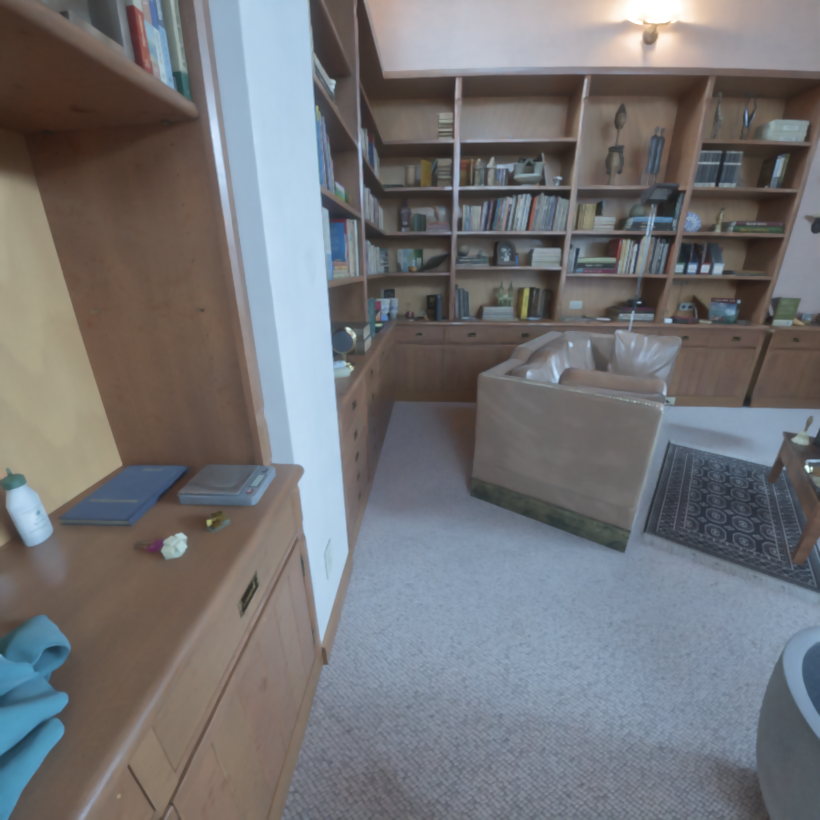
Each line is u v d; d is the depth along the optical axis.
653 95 2.929
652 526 1.849
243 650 0.688
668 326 3.171
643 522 1.888
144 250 0.728
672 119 2.990
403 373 3.516
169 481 0.828
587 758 0.965
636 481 1.548
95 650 0.469
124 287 0.758
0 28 0.361
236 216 0.720
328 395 1.232
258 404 0.841
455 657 1.240
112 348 0.811
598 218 3.001
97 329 0.796
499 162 3.201
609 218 2.995
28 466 0.696
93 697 0.414
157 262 0.735
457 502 2.071
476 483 2.073
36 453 0.711
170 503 0.775
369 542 1.773
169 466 0.889
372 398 2.206
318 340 1.108
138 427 0.882
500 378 1.769
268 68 0.719
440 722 1.056
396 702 1.108
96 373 0.836
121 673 0.442
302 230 0.947
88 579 0.580
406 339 3.395
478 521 1.914
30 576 0.582
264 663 0.769
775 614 1.359
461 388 3.533
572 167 2.916
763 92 2.781
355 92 1.836
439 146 2.943
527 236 3.261
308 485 1.041
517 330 3.298
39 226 0.702
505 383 1.752
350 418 1.594
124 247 0.728
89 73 0.464
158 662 0.456
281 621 0.860
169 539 0.636
